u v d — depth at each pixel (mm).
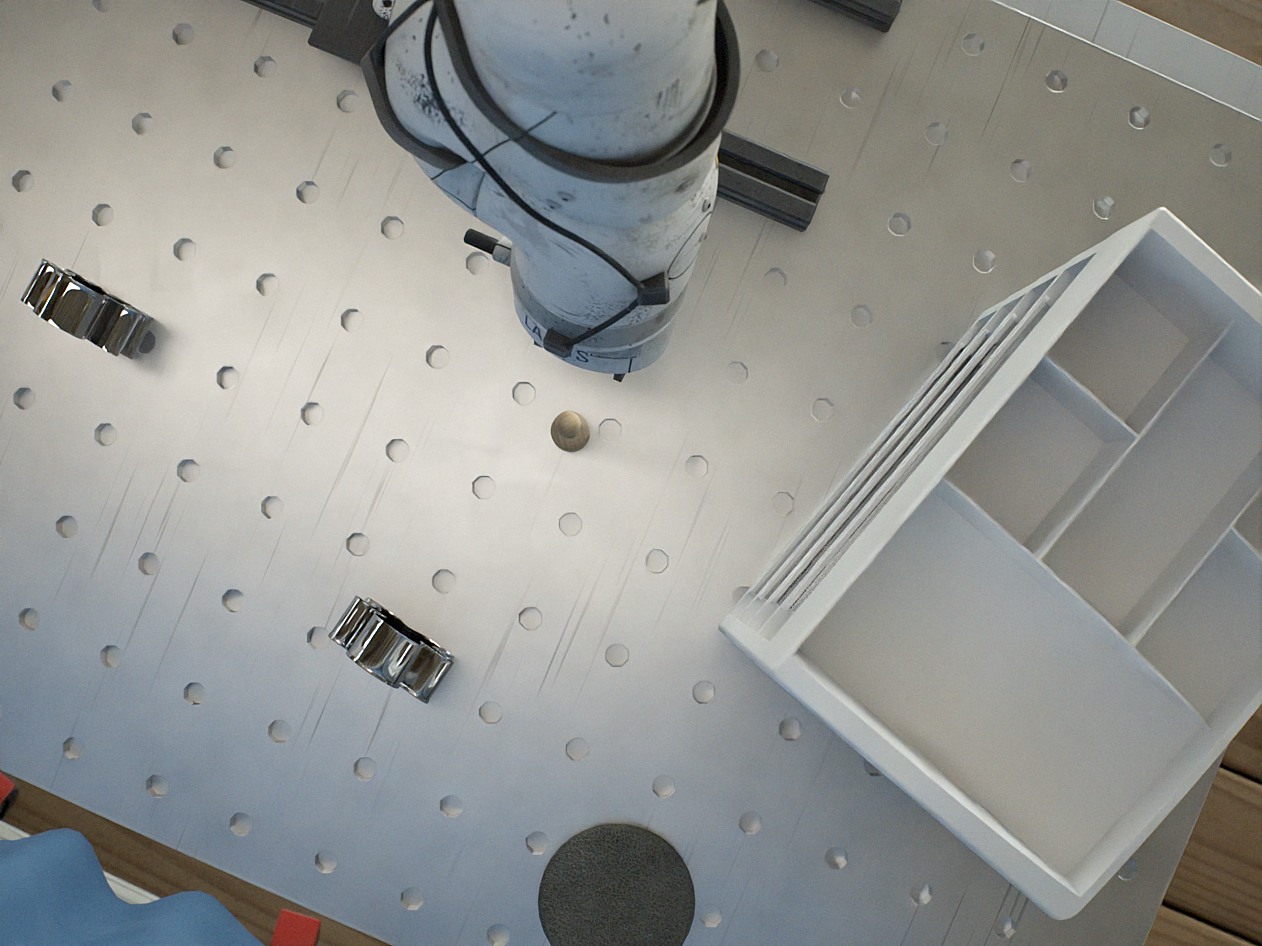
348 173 1036
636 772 1025
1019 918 1022
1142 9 1836
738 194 1006
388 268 1034
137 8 1039
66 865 968
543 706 1026
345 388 1032
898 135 1037
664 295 756
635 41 533
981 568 749
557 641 1027
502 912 1022
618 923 1012
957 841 1023
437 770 1025
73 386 1032
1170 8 1837
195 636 1027
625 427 1031
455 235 1035
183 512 1029
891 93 1038
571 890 1012
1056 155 1036
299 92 1037
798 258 1034
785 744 1025
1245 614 748
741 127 1037
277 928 1709
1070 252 1035
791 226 1029
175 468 1030
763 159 1006
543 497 1030
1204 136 1037
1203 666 748
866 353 1033
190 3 1039
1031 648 748
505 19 530
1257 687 728
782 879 1023
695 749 1025
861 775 1025
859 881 1023
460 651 1027
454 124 637
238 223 1035
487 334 1033
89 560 1028
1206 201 1036
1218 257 692
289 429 1031
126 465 1030
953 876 1023
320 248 1034
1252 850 1808
